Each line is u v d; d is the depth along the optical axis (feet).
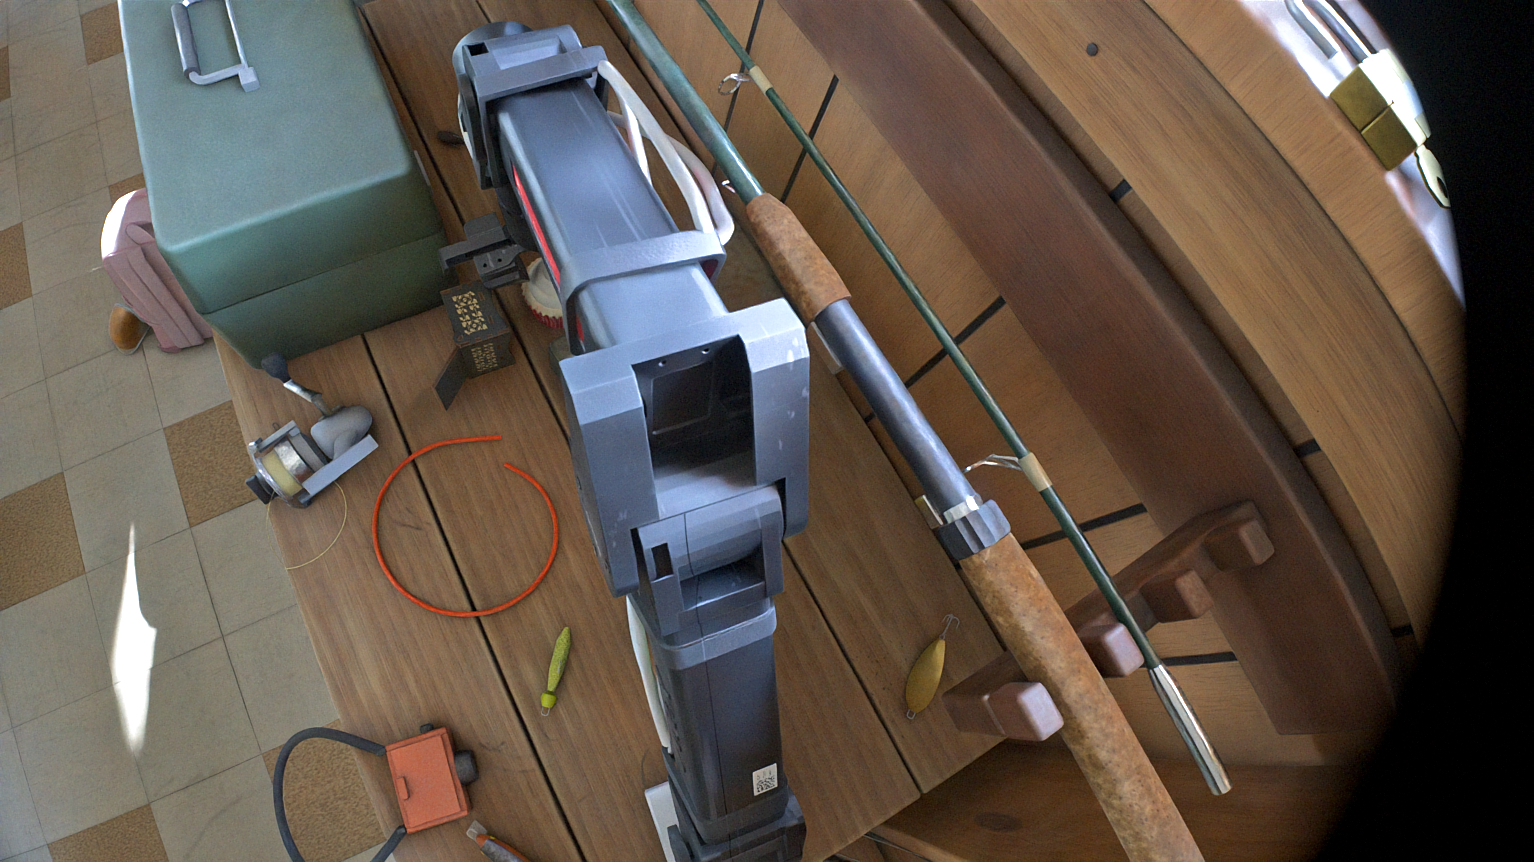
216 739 4.038
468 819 1.723
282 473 1.875
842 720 1.879
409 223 1.825
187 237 1.570
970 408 1.746
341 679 1.822
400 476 2.034
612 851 1.722
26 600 4.211
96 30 6.014
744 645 1.046
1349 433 0.847
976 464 1.048
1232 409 1.021
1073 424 1.451
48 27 6.007
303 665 4.245
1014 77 1.246
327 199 1.648
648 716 1.850
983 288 1.544
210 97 1.722
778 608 1.978
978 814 1.751
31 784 3.806
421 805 1.664
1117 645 0.854
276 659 4.243
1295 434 1.003
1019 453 1.015
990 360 1.614
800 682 1.908
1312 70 0.689
